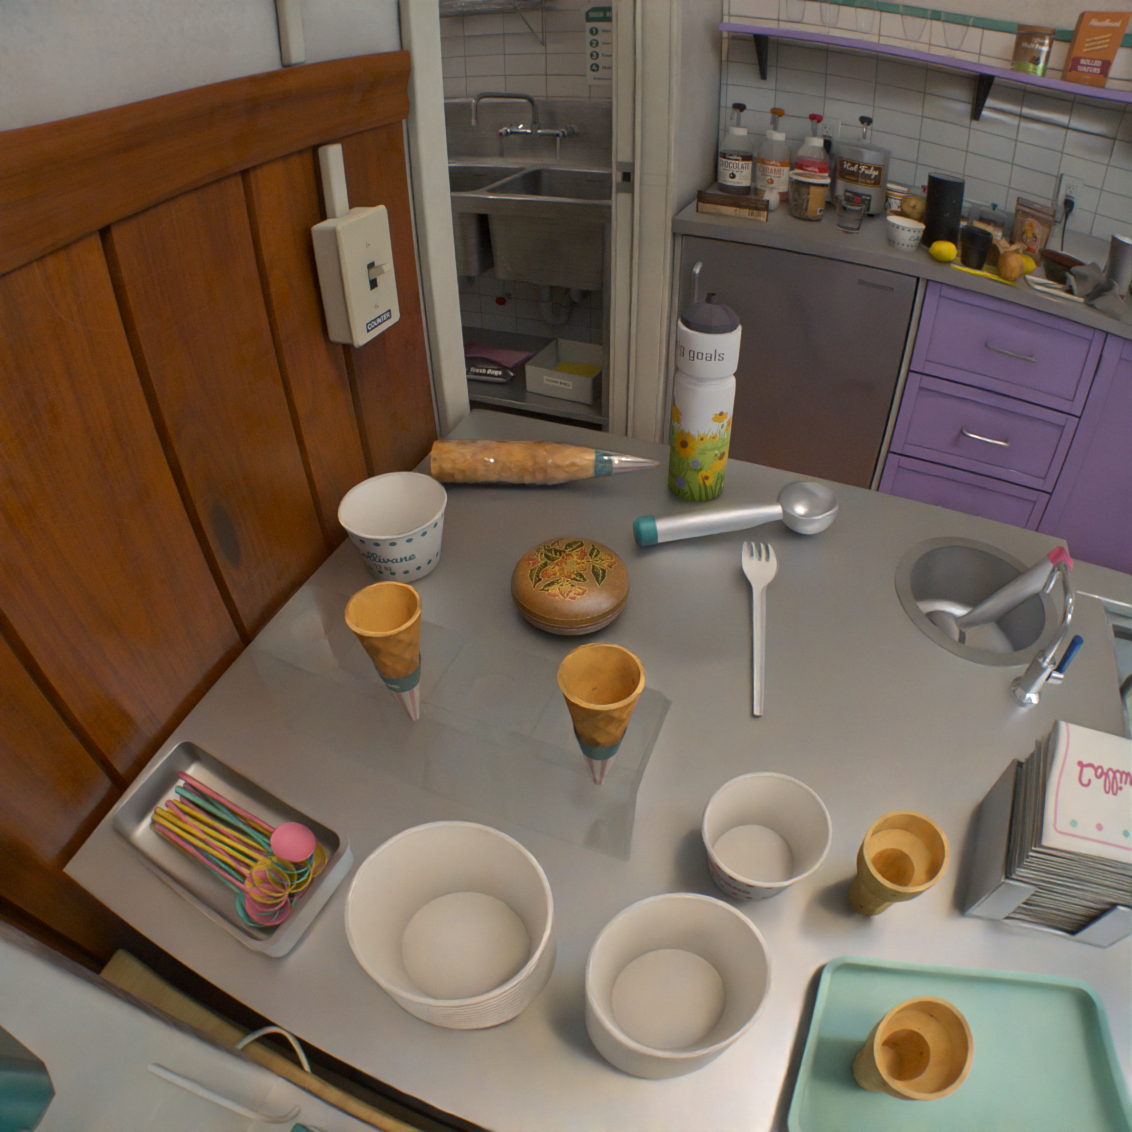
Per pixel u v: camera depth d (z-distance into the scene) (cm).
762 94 191.0
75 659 43.1
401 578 67.2
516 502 77.4
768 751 52.9
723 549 71.3
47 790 41.1
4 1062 10.2
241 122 44.4
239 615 60.7
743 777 45.0
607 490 79.0
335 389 66.8
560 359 251.8
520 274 205.5
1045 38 134.2
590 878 45.2
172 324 45.8
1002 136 168.1
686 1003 30.9
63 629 41.7
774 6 170.9
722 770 51.7
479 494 78.6
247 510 58.8
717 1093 32.9
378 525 71.5
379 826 48.0
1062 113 155.4
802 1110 31.1
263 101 45.2
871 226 174.2
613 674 42.5
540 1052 35.5
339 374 66.8
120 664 47.5
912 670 58.5
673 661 60.2
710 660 60.2
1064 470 165.5
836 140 177.6
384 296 63.1
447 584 67.6
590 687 43.1
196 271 46.4
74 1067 22.7
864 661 59.5
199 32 40.1
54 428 38.1
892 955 39.0
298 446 64.6
